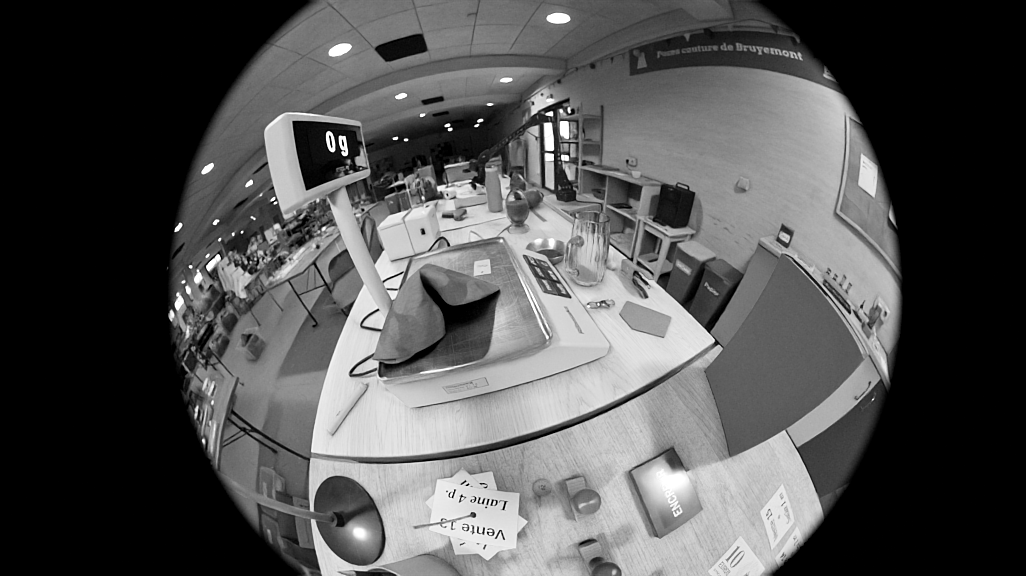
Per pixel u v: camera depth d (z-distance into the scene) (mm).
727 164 1043
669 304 420
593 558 99
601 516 150
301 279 2512
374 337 376
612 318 400
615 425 243
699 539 85
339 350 341
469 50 1690
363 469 174
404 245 618
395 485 169
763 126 592
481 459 215
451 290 258
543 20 1096
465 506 154
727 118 837
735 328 1050
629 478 183
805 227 581
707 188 1319
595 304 421
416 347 224
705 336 340
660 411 247
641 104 1567
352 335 378
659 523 120
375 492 152
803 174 464
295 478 424
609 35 1281
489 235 735
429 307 242
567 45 1727
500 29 1250
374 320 417
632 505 154
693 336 345
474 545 116
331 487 126
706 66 690
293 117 61
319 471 141
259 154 1036
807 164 400
